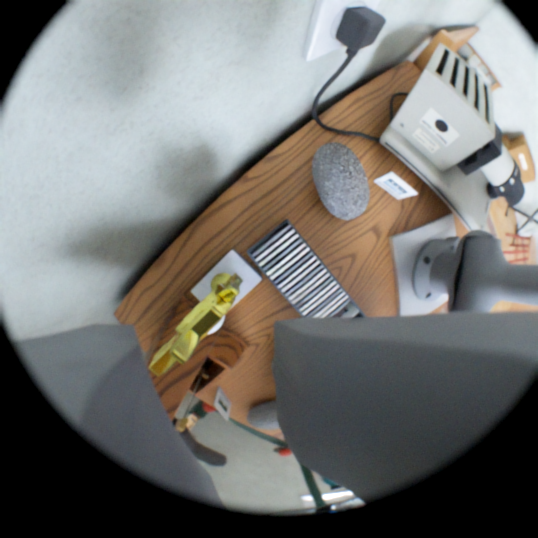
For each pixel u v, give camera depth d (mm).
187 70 81
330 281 220
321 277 216
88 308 164
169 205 201
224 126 165
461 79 135
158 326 237
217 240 258
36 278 51
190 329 89
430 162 245
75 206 76
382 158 290
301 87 202
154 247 254
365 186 236
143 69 59
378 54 245
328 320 53
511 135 957
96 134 63
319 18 92
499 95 826
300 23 98
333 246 271
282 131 291
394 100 306
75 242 91
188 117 118
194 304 238
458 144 178
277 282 222
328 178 232
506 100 772
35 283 50
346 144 286
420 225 287
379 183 280
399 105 307
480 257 154
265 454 455
